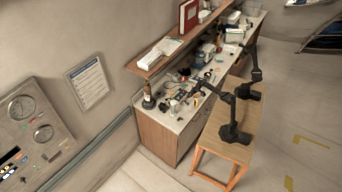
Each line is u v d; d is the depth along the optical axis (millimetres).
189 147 2498
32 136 1206
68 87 1336
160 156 2400
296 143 2312
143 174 2327
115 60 1589
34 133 1209
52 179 1545
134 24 1591
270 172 2102
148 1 1608
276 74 3190
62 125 1369
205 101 1964
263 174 2090
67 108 1405
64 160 1603
